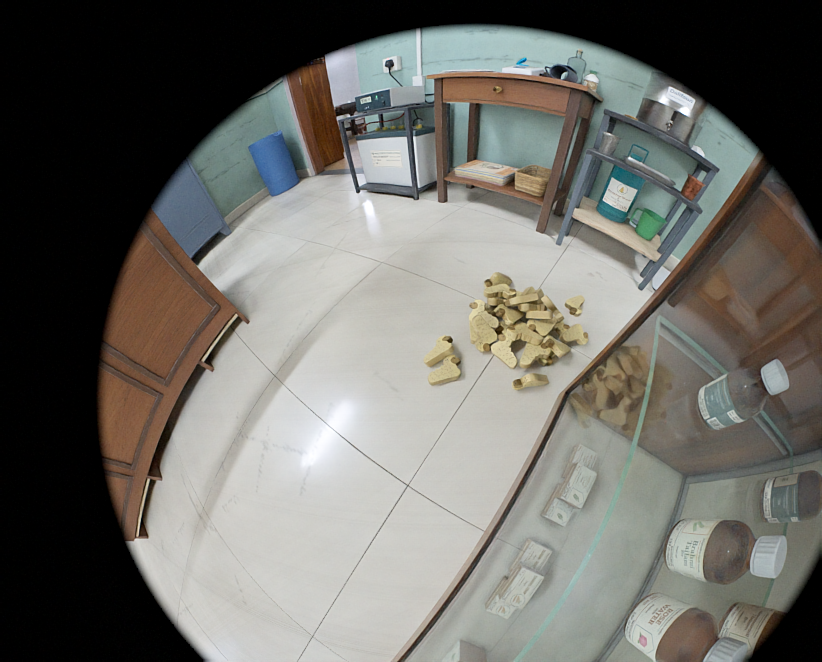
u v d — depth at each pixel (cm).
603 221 78.2
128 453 24.6
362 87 54.2
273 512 48.5
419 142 75.8
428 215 97.0
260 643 29.8
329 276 79.4
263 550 43.8
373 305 73.9
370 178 104.0
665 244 69.3
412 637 33.4
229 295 77.4
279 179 114.1
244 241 97.6
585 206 82.5
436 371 63.6
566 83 28.0
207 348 56.5
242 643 27.2
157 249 18.9
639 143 49.8
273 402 59.9
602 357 35.8
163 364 37.2
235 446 53.6
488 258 84.8
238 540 43.1
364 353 67.2
